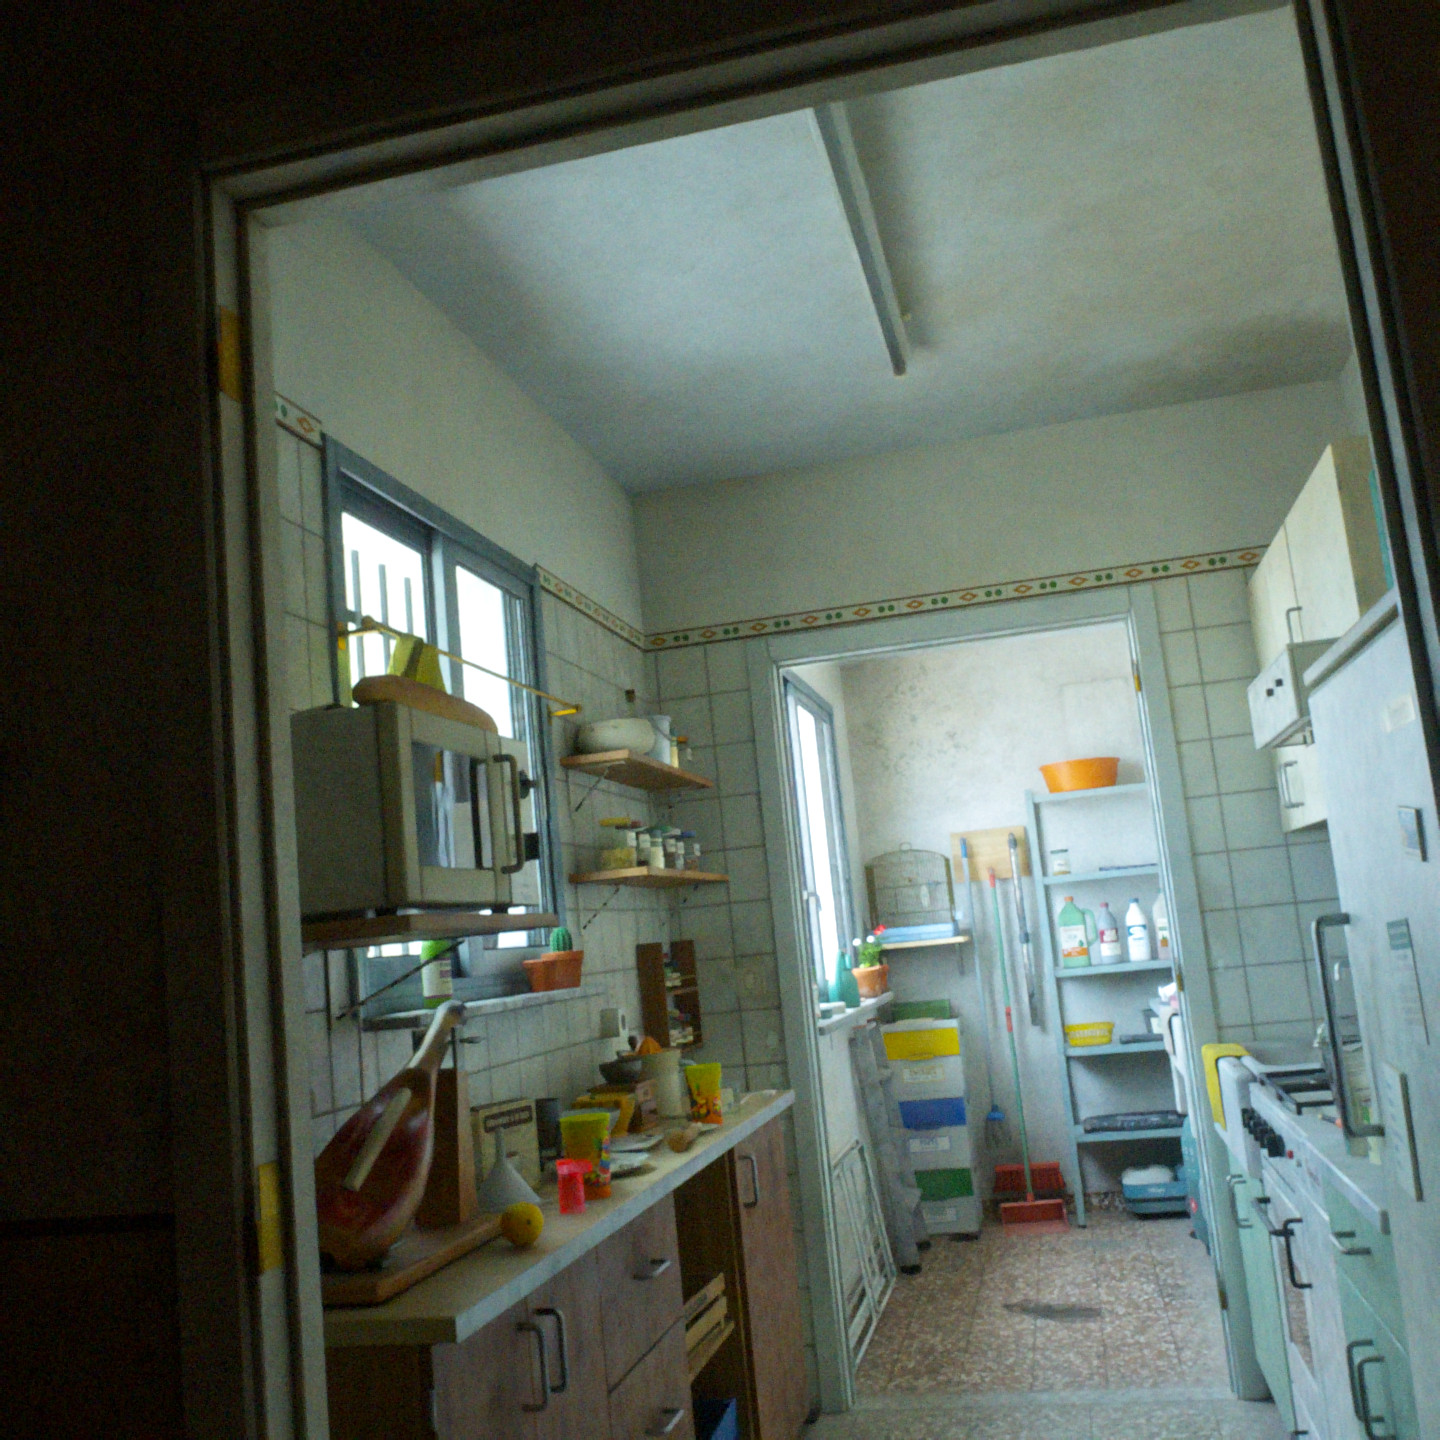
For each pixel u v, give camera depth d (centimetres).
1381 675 133.9
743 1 125.3
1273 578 335.7
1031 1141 603.3
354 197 142.5
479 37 132.5
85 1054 128.3
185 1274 121.9
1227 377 374.2
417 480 270.8
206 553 130.5
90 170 140.7
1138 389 377.0
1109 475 392.7
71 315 139.0
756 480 415.8
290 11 137.7
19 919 131.6
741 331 317.4
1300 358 365.5
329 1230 167.9
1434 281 108.9
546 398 344.6
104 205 139.8
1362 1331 198.5
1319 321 342.5
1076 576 390.7
